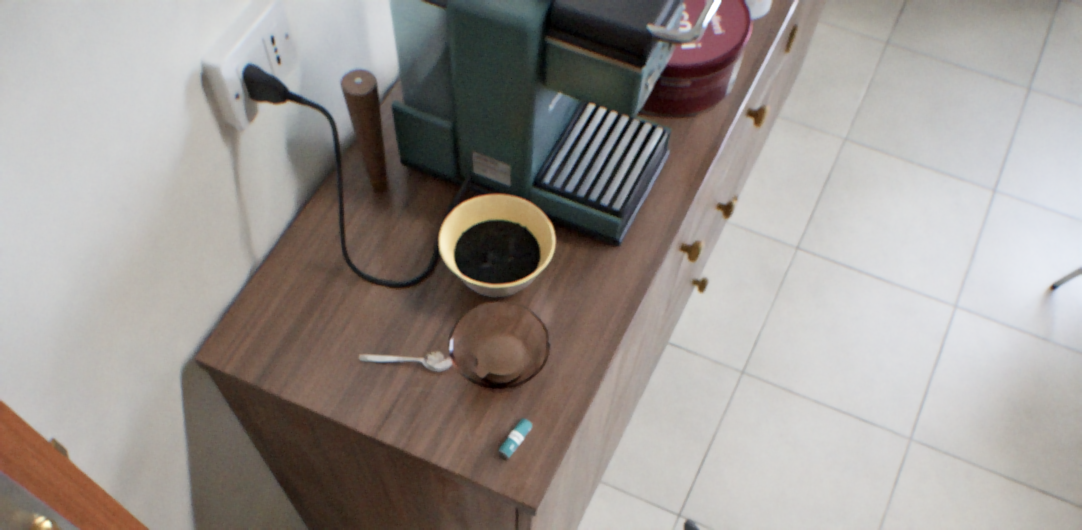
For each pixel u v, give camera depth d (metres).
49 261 0.734
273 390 0.938
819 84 2.215
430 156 1.012
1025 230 2.034
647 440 1.814
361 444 0.969
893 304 1.950
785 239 2.020
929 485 1.776
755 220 2.042
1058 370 1.885
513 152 0.944
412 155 1.025
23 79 0.639
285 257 1.007
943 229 2.034
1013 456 1.803
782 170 2.102
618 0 0.792
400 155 1.035
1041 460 1.800
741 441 1.814
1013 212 2.055
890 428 1.827
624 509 1.752
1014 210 2.057
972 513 1.752
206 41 0.797
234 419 1.137
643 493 1.766
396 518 1.171
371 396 0.936
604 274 1.000
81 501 0.679
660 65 0.859
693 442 1.812
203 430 1.077
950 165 2.111
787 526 1.739
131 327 0.868
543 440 0.916
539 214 0.958
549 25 0.825
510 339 0.932
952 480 1.781
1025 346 1.909
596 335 0.968
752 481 1.778
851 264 1.993
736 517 1.747
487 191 1.023
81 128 0.707
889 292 1.963
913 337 1.916
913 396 1.858
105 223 0.776
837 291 1.964
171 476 1.053
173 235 0.869
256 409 1.029
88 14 0.667
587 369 0.950
